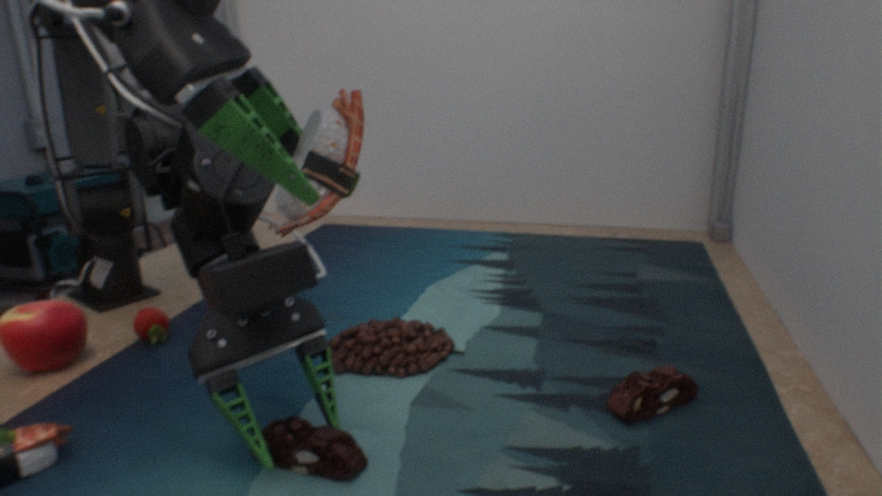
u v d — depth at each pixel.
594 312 0.752
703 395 0.569
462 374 0.615
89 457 0.500
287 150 0.384
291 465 0.474
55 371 0.641
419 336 0.667
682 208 1.073
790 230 0.705
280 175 0.338
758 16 0.914
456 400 0.569
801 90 0.694
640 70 1.025
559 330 0.706
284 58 1.166
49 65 3.356
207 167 0.446
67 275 3.041
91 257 0.785
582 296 0.802
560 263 0.927
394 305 0.786
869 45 0.520
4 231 2.688
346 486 0.459
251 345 0.477
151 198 4.947
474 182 1.148
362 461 0.472
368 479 0.467
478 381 0.601
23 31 3.198
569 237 1.054
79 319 0.647
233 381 0.466
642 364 0.627
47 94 3.353
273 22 1.150
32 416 0.558
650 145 1.055
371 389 0.591
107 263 0.789
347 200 1.220
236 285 0.410
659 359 0.636
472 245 1.022
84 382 0.616
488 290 0.829
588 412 0.546
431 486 0.457
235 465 0.486
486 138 1.119
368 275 0.894
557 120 1.080
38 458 0.480
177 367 0.641
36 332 0.610
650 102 1.036
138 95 0.507
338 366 0.615
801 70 0.698
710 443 0.500
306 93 1.175
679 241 1.019
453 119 1.123
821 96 0.629
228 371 0.468
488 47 1.072
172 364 0.648
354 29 1.118
